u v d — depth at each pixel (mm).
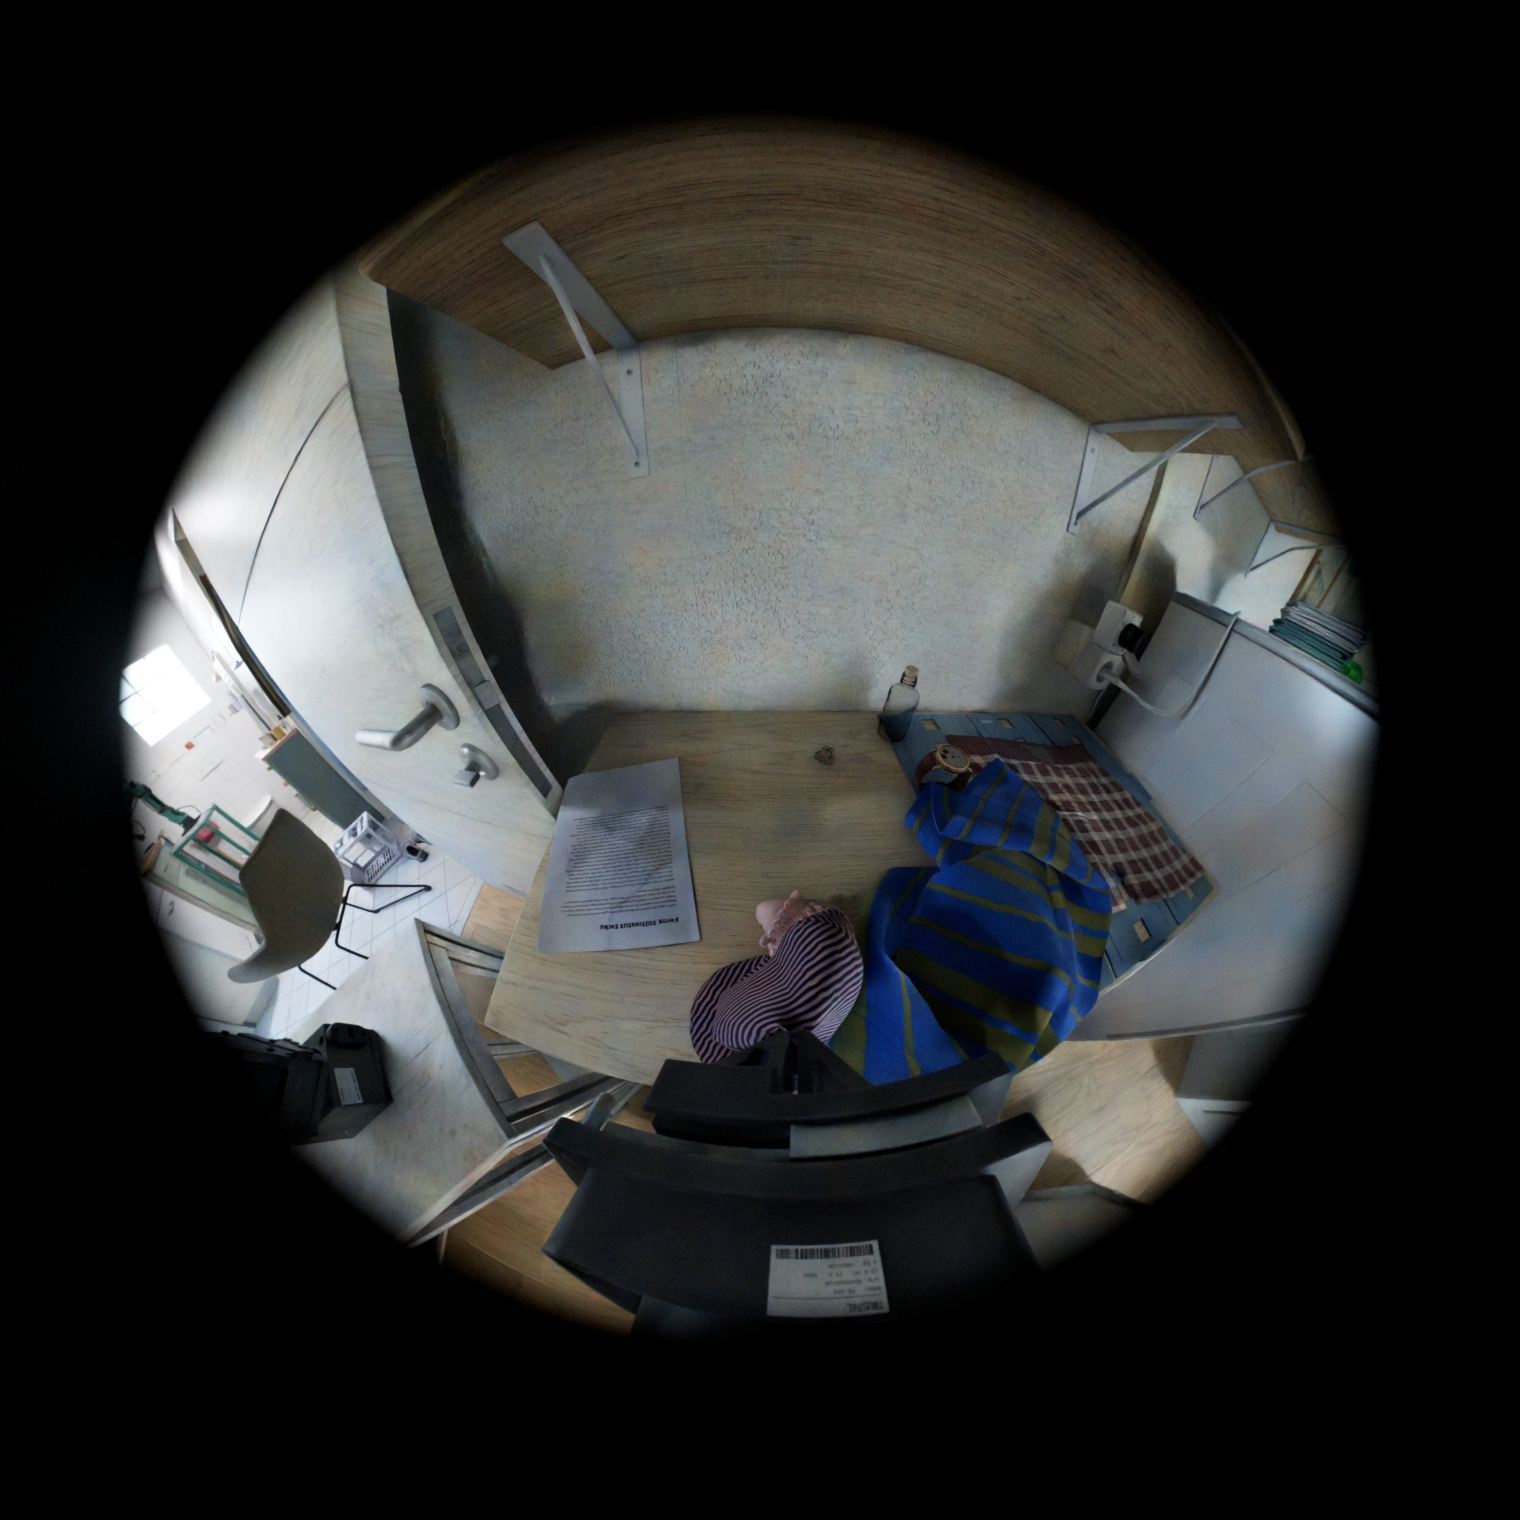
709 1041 128
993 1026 93
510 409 149
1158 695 224
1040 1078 298
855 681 393
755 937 191
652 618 339
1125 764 291
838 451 209
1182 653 172
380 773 341
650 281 60
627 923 195
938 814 245
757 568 299
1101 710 394
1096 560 219
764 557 290
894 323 95
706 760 341
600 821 273
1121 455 115
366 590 109
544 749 507
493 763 240
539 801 282
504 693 415
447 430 141
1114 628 212
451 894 852
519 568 281
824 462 218
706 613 336
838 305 87
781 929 169
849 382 158
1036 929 118
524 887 704
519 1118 90
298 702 219
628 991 154
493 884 871
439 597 143
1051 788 260
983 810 232
